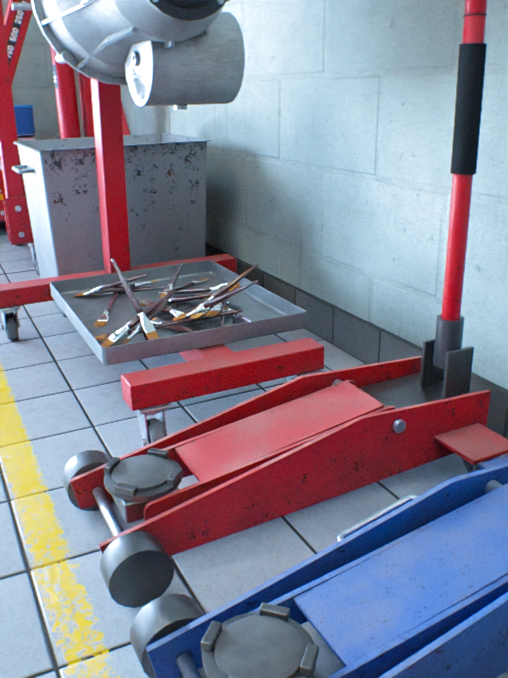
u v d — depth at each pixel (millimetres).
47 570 951
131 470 988
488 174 1194
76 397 1497
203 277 1808
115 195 1786
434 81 1274
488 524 803
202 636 742
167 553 893
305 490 1018
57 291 1579
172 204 2047
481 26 994
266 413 1120
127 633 837
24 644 819
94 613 870
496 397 1261
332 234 1693
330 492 1043
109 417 1400
